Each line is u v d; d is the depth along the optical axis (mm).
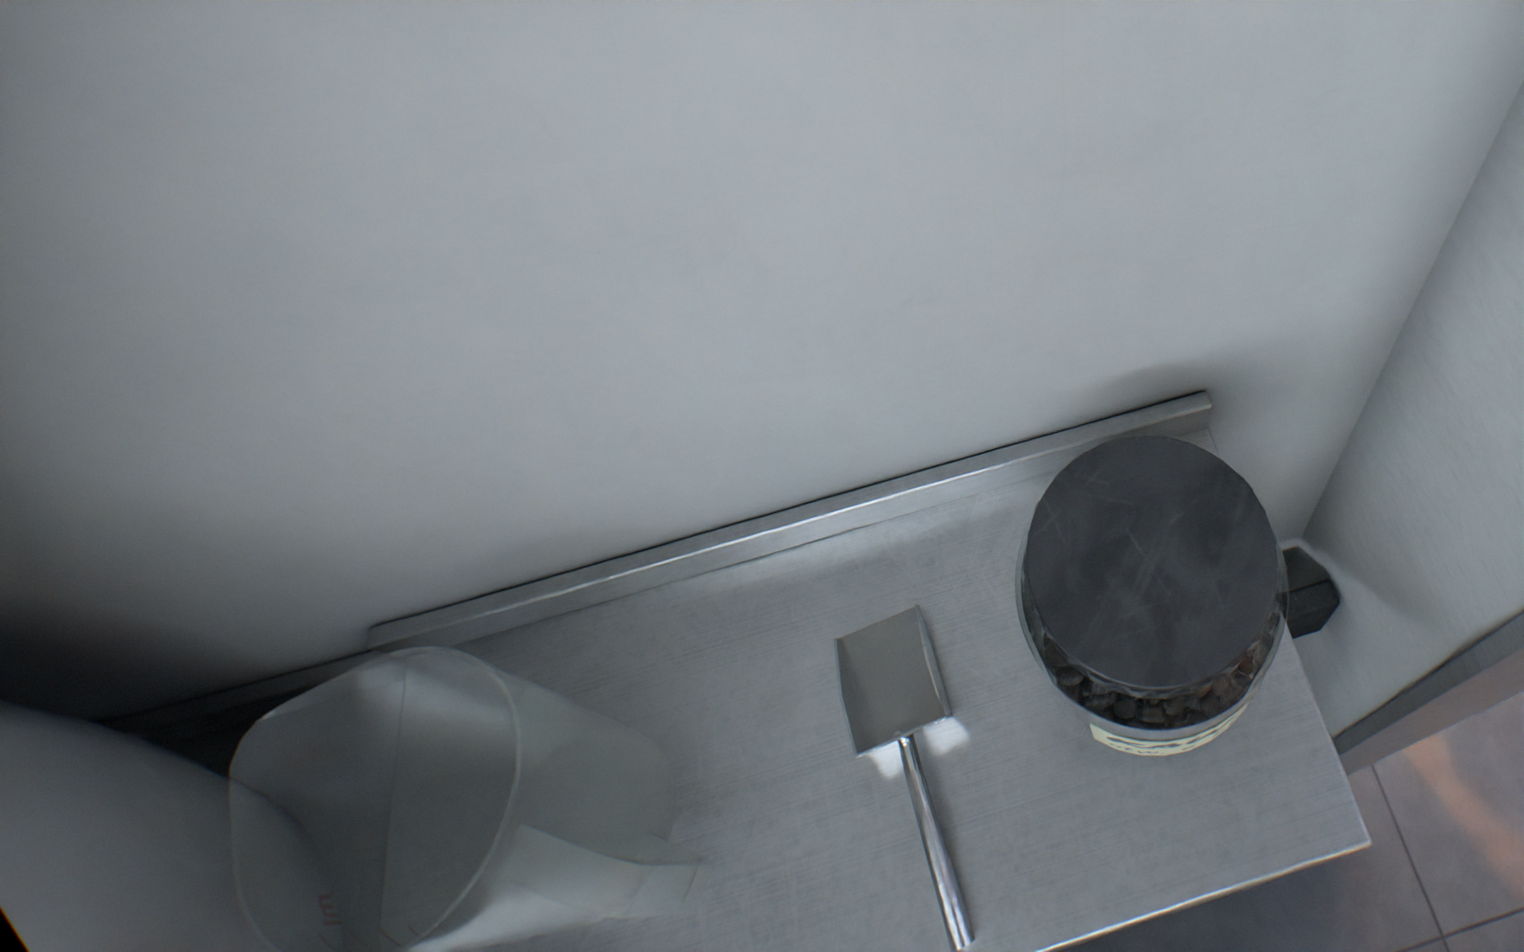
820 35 250
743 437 416
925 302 367
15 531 330
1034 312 396
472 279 290
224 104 220
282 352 293
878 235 325
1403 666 661
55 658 413
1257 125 332
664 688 470
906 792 437
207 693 485
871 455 467
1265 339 480
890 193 309
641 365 351
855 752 423
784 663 473
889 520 511
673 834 434
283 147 234
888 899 414
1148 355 459
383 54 221
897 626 469
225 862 389
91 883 322
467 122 242
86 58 202
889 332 378
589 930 415
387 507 384
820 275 335
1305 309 464
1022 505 510
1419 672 633
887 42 257
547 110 246
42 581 361
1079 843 421
